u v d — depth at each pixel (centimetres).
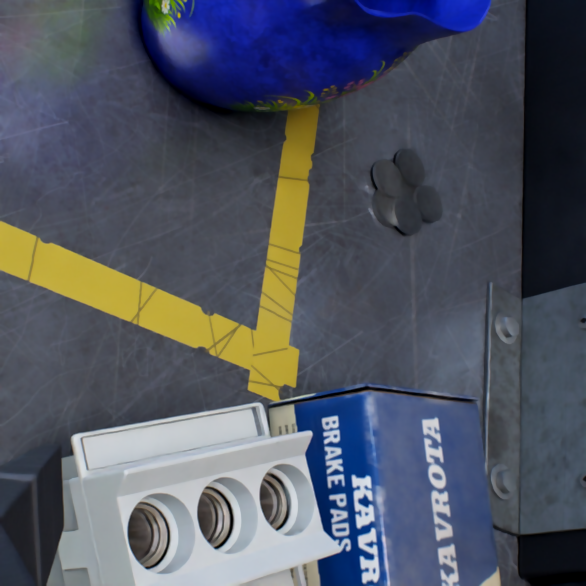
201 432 38.5
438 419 46.5
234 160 50.3
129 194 45.4
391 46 43.3
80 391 41.3
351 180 55.8
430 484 45.0
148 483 34.2
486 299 61.2
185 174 47.9
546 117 67.9
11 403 39.1
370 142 57.7
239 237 49.2
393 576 42.2
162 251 45.9
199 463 35.4
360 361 52.6
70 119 44.4
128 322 43.7
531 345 61.3
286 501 39.7
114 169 45.3
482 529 46.6
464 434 47.5
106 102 45.9
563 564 54.9
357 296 53.7
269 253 50.2
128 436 36.3
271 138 52.4
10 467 10.2
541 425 58.7
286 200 51.9
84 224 43.4
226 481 37.1
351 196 55.4
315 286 51.8
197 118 49.4
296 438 38.5
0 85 42.5
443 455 46.1
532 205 65.8
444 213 60.6
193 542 35.1
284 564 36.6
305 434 38.8
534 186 66.3
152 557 35.2
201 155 48.9
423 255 58.3
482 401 58.4
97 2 47.1
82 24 46.2
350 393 44.8
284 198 51.9
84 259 43.0
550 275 62.8
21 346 40.0
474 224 62.4
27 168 42.3
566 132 66.3
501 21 70.7
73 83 45.0
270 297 49.5
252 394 47.2
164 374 44.2
